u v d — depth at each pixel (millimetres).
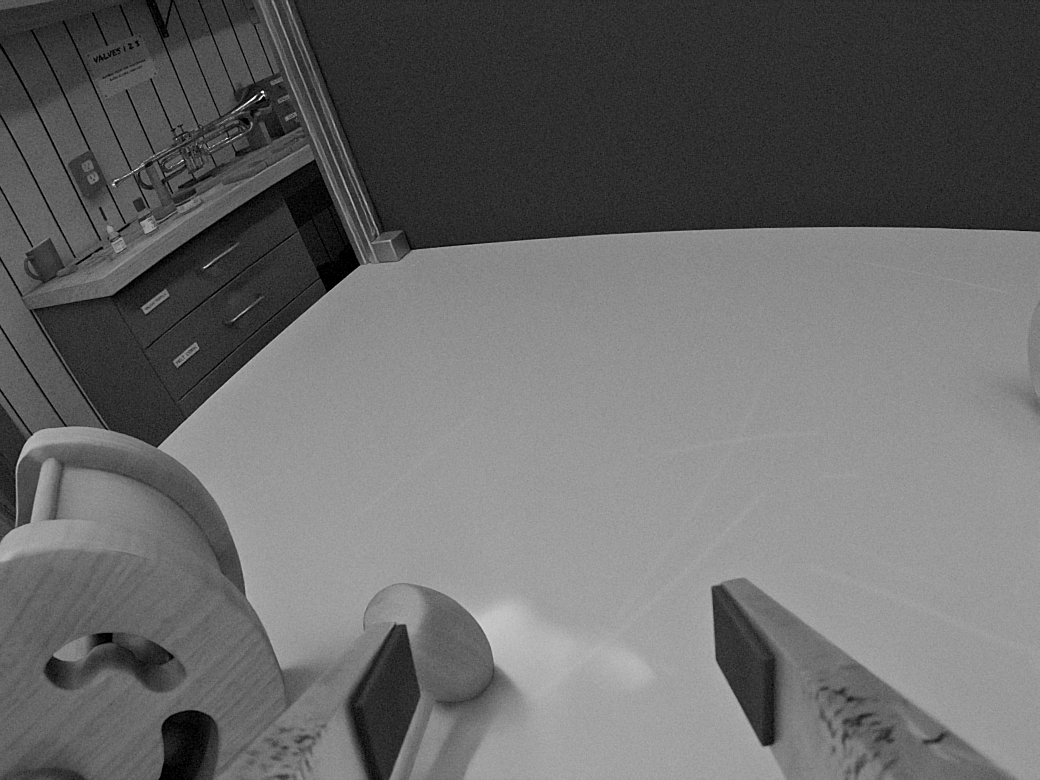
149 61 1623
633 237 582
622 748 219
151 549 164
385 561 337
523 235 646
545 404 412
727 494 308
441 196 659
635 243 570
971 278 385
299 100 619
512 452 383
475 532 337
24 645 143
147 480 216
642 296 489
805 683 70
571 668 255
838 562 255
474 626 239
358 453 427
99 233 1572
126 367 1291
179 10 1677
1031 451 259
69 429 202
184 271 1257
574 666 256
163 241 1175
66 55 1392
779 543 275
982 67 359
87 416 1577
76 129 1459
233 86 1918
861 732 55
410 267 680
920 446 289
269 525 390
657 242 560
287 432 476
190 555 178
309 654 297
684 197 544
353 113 637
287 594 335
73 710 157
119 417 1523
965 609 213
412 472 394
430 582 317
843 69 413
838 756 59
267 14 565
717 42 445
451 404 443
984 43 349
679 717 223
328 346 579
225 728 191
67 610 148
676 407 373
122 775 173
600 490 337
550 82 528
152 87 1652
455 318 548
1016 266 379
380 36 564
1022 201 399
